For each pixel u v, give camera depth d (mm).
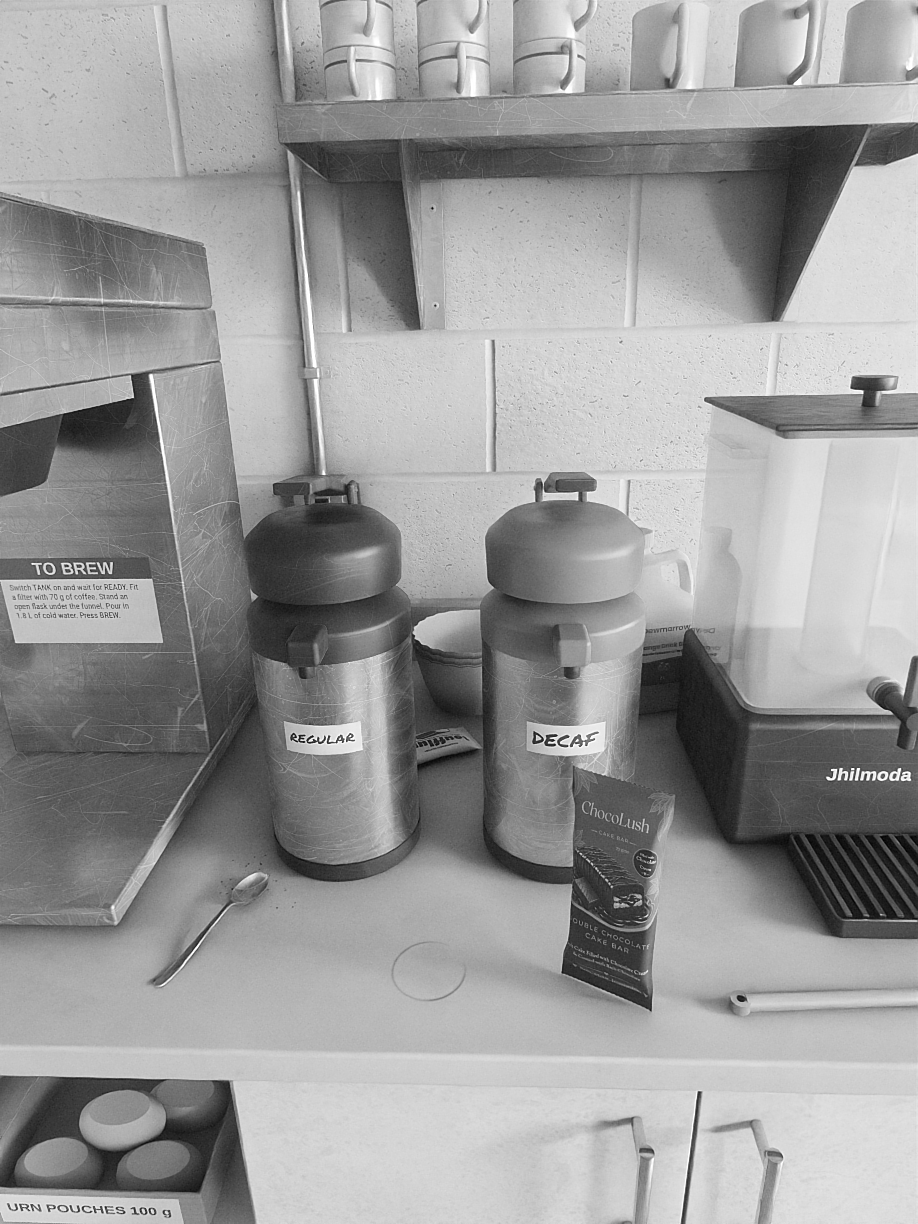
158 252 769
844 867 744
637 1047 571
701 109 749
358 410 1110
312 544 638
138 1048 580
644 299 1042
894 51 793
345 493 727
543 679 661
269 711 702
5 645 864
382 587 673
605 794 562
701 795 867
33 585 836
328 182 1002
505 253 1029
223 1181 866
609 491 1137
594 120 756
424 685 1140
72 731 901
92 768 880
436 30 805
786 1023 588
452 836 807
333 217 1022
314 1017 601
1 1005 618
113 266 678
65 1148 864
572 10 796
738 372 1071
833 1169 622
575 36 807
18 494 801
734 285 1032
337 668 665
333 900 722
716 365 1069
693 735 900
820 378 1069
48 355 578
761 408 737
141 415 767
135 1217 817
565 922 690
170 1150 860
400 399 1102
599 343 1065
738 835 773
